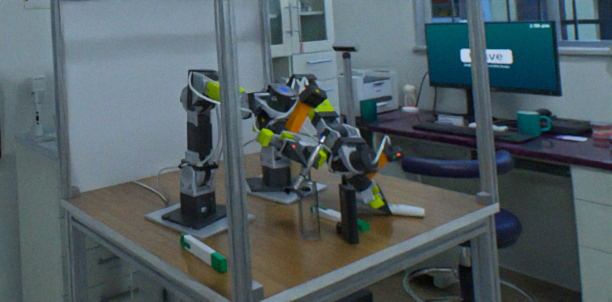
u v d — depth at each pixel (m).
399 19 3.138
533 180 2.566
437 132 2.462
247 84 2.182
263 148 1.718
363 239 1.313
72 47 1.807
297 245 1.299
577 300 2.366
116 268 2.069
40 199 2.112
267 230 1.398
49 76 2.521
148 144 1.931
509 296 2.427
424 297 2.457
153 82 1.958
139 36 1.941
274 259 1.232
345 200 1.300
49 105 2.512
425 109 3.021
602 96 2.355
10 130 2.412
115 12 1.898
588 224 1.961
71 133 1.785
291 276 1.149
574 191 1.994
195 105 1.456
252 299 1.047
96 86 1.842
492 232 1.504
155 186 1.813
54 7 1.752
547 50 2.311
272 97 1.228
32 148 2.161
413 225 1.380
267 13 2.221
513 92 2.425
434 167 1.892
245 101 1.283
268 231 1.391
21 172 2.286
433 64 2.727
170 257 1.271
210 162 1.482
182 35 2.036
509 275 2.612
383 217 1.443
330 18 2.882
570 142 2.174
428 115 2.847
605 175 1.916
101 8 1.871
